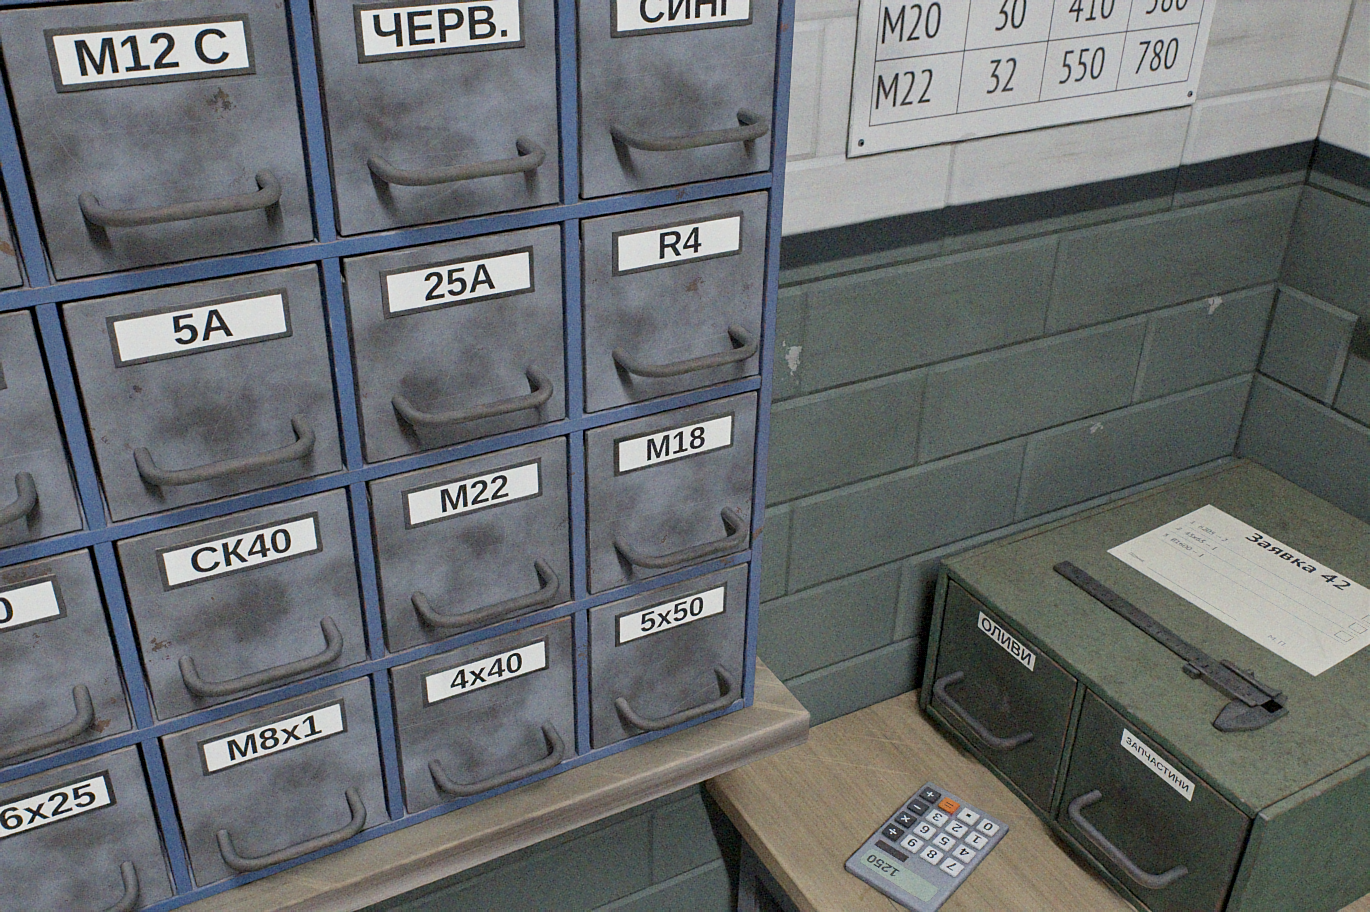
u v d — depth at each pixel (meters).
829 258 1.033
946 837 1.115
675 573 0.790
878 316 1.085
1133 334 1.252
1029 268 1.145
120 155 0.536
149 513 0.612
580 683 0.794
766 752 0.869
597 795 0.809
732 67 0.653
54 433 0.574
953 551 1.269
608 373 0.701
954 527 1.254
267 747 0.702
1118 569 1.185
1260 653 1.085
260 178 0.560
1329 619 1.126
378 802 0.759
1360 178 1.222
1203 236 1.238
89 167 0.533
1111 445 1.314
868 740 1.234
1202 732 1.001
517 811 0.792
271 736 0.700
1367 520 1.299
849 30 0.949
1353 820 1.002
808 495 1.143
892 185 1.030
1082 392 1.254
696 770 0.843
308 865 0.752
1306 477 1.350
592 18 0.607
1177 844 1.009
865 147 0.994
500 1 0.581
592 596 0.767
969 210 1.081
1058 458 1.283
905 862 1.095
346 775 0.738
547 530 0.729
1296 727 1.008
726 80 0.655
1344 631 1.112
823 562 1.189
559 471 0.714
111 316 0.562
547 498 0.719
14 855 0.659
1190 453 1.386
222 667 0.668
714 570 0.805
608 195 0.657
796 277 1.025
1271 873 0.969
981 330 1.151
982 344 1.160
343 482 0.654
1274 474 1.337
